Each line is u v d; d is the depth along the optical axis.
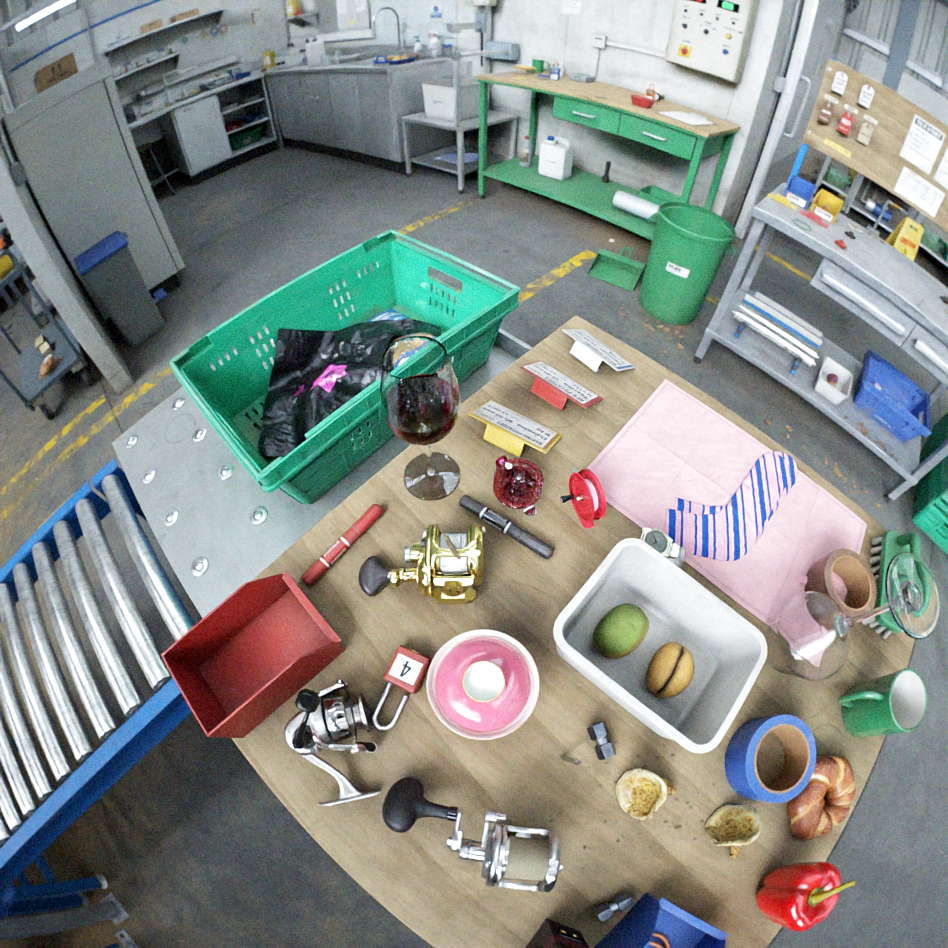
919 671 1.081
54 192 1.314
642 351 1.919
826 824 0.317
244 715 0.382
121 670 0.601
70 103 1.069
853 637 0.470
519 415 0.663
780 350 1.686
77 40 1.629
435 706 0.399
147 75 2.498
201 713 0.370
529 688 0.405
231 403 0.869
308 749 0.384
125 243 1.585
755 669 0.381
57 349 1.732
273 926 0.741
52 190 1.297
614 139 2.367
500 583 0.529
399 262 1.000
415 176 3.042
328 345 0.973
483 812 0.386
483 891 0.336
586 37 1.918
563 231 2.526
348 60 2.679
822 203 1.330
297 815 0.373
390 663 0.457
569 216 2.653
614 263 2.312
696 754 0.411
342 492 0.809
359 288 0.978
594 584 0.437
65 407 1.758
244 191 3.095
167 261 2.114
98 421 1.698
